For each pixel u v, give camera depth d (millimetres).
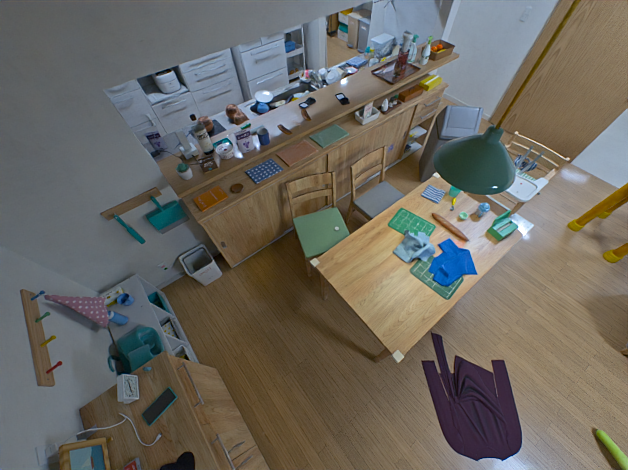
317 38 3906
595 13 2450
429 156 2827
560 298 2339
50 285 1577
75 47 1105
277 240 2703
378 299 1634
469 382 1976
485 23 3167
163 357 1333
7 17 953
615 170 3173
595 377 2006
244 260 2571
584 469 1725
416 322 1557
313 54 4163
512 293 2369
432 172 2949
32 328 1245
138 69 1283
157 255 2148
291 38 4123
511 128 3518
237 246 2305
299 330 2221
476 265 1750
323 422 1878
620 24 2373
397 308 1603
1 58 1005
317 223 2271
